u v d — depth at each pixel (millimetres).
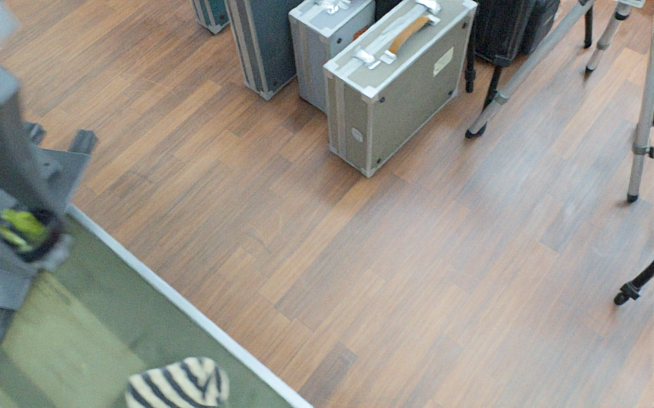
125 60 2058
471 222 1672
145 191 1775
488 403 1419
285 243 1664
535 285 1567
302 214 1710
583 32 2029
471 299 1555
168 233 1698
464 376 1454
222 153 1834
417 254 1628
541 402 1415
